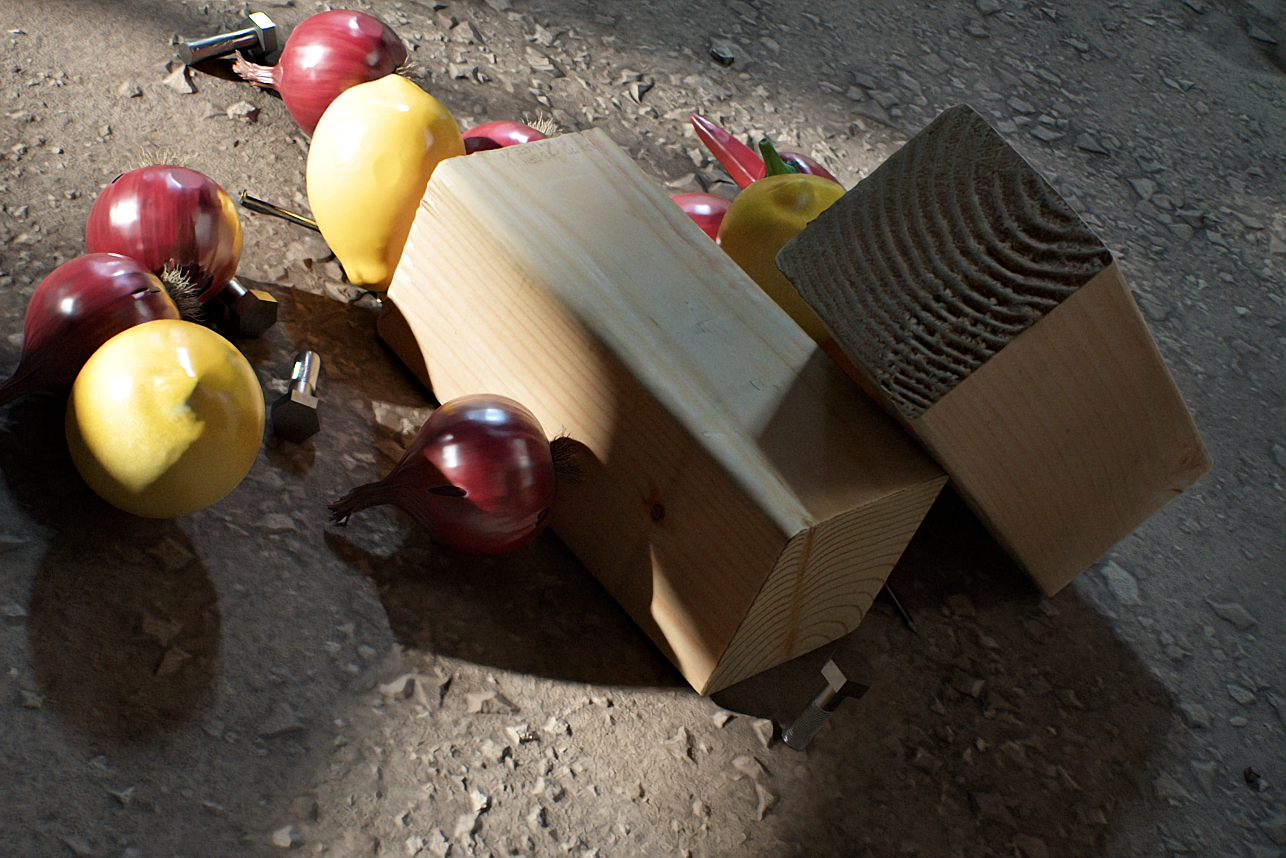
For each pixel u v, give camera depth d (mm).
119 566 804
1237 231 1283
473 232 883
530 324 873
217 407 766
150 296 823
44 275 899
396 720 800
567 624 864
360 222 930
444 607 847
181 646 788
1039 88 1320
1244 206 1308
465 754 800
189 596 806
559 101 1124
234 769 759
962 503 1005
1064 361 830
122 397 761
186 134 997
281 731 778
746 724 862
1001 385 818
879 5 1322
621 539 867
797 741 858
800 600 855
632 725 839
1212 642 1003
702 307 881
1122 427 896
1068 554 957
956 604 958
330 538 851
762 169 1008
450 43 1126
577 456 873
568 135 933
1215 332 1194
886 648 922
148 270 836
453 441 830
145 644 783
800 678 891
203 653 790
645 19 1213
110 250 872
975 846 860
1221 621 1016
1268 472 1116
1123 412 887
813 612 873
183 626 795
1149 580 1018
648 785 821
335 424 897
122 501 782
